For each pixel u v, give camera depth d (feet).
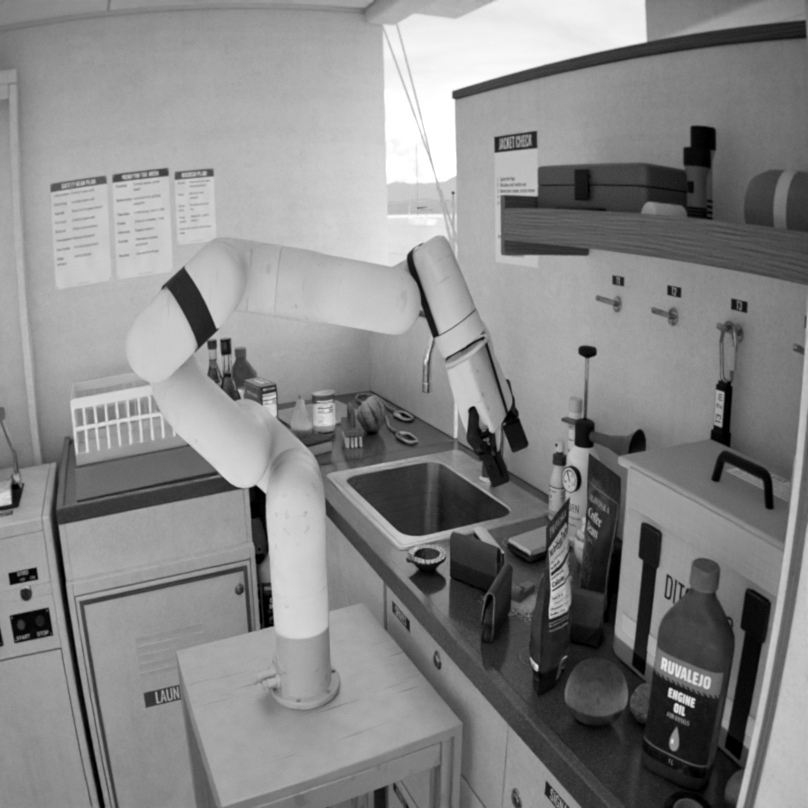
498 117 5.589
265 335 8.476
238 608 6.482
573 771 2.793
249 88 7.671
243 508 6.378
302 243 8.381
